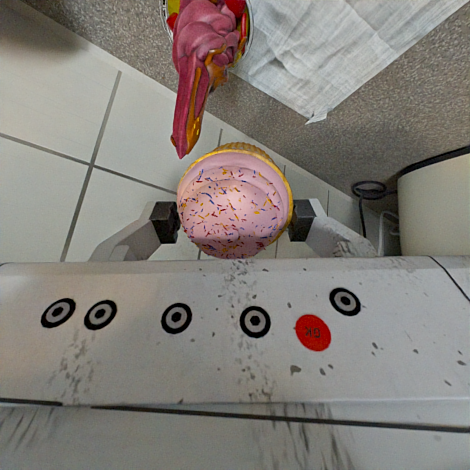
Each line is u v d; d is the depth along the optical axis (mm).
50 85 213
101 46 233
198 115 133
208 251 93
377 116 270
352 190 463
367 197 498
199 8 127
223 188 75
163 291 58
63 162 214
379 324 51
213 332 50
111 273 63
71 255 211
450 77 211
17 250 190
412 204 337
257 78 241
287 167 405
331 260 66
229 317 53
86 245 218
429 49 190
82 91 228
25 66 204
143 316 53
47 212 203
